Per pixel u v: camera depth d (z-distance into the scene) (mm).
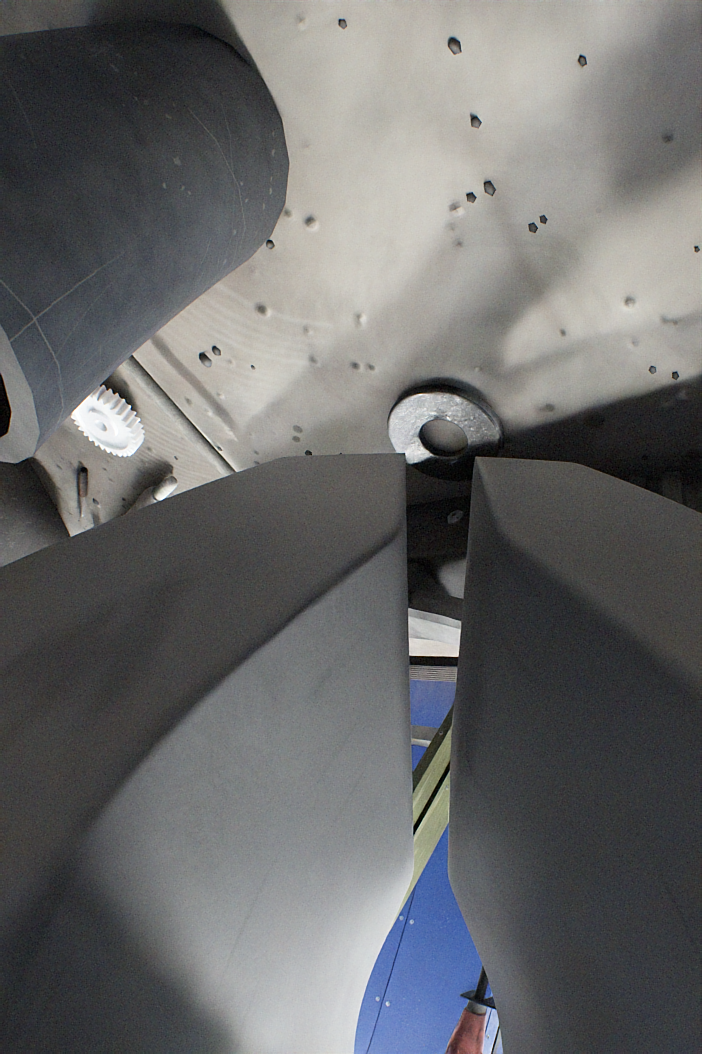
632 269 80
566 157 65
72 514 255
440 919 1838
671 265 77
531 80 55
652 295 83
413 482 156
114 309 54
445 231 84
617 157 63
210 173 58
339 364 122
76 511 250
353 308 106
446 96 61
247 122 60
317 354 120
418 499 163
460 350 109
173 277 64
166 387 143
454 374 116
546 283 89
